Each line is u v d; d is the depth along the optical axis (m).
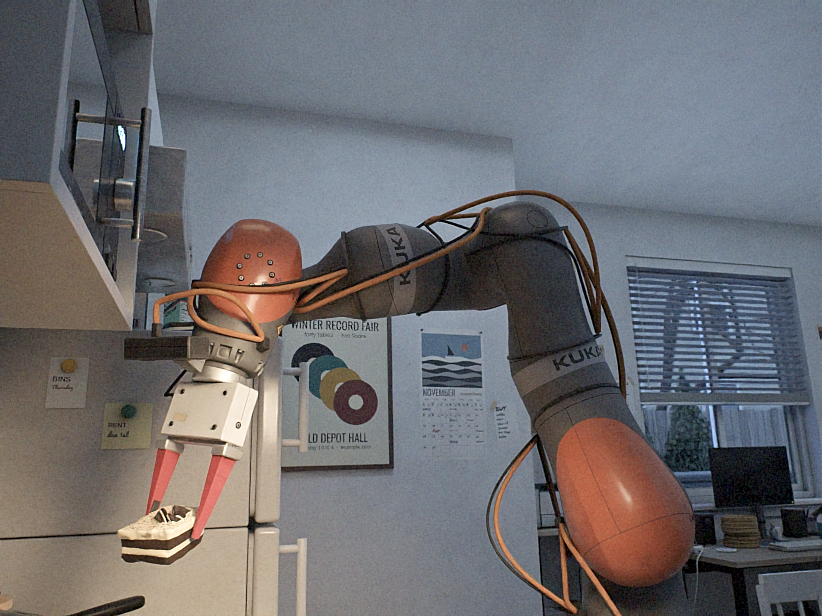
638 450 0.843
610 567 0.810
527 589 2.726
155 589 1.260
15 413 1.259
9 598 0.809
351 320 2.761
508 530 2.760
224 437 0.770
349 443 2.641
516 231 0.937
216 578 1.295
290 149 2.865
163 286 1.298
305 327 2.697
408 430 2.733
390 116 2.982
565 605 0.911
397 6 2.260
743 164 3.568
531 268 0.928
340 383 2.686
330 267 0.941
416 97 2.831
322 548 2.528
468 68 2.629
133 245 0.891
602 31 2.420
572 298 0.944
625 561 0.795
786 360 4.385
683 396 3.972
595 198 3.991
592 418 0.876
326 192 2.869
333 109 2.911
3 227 0.493
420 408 2.768
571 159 3.458
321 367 2.678
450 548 2.671
